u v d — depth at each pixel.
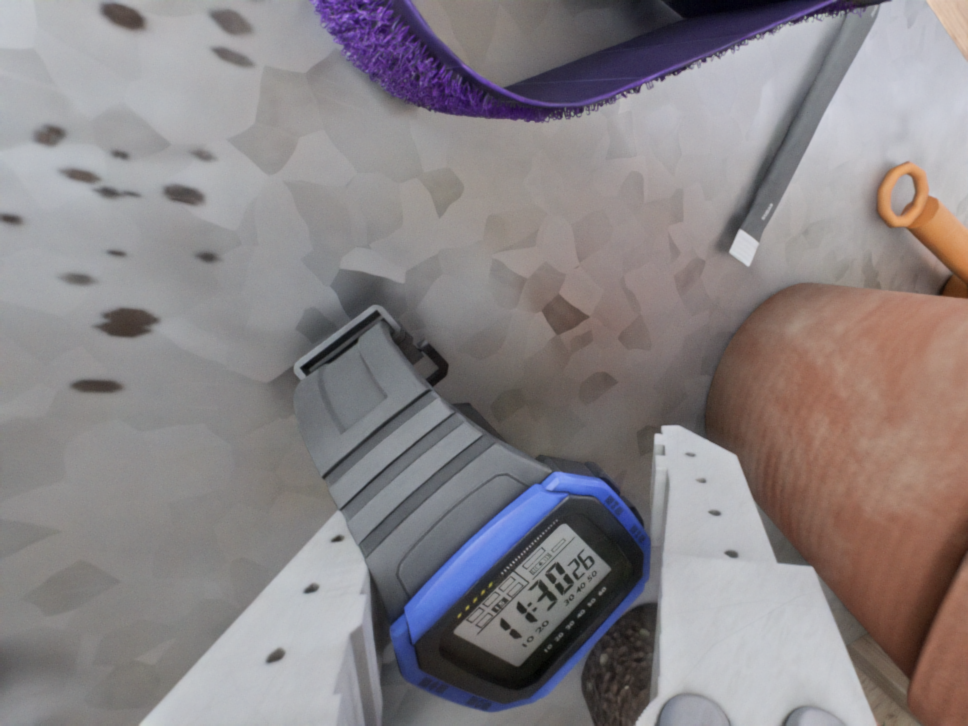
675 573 0.054
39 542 0.094
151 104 0.082
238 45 0.085
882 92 0.193
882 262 0.241
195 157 0.087
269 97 0.090
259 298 0.100
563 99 0.078
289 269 0.101
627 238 0.147
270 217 0.096
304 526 0.122
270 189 0.095
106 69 0.078
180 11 0.080
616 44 0.124
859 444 0.137
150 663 0.113
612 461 0.179
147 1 0.078
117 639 0.107
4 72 0.072
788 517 0.162
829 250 0.211
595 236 0.141
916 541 0.120
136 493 0.100
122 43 0.078
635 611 0.218
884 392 0.138
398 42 0.062
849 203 0.207
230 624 0.120
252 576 0.119
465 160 0.113
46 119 0.076
